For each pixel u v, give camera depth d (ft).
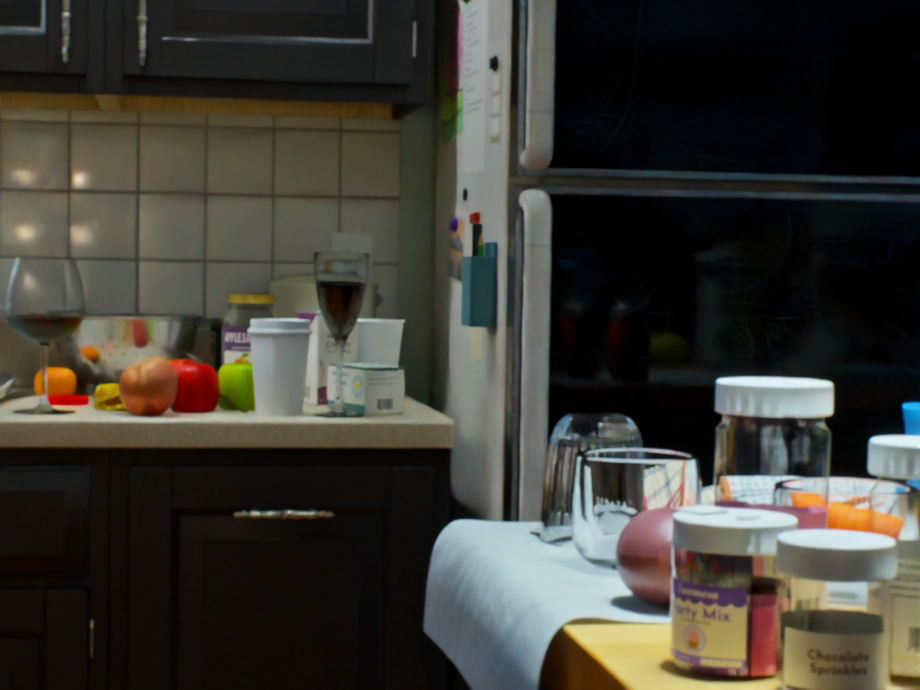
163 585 8.216
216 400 8.553
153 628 8.218
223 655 8.278
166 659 8.233
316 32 9.189
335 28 9.198
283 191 10.230
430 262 10.384
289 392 8.449
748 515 3.103
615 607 3.650
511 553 4.256
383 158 10.306
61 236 10.058
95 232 10.084
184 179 10.144
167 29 9.074
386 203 10.320
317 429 8.239
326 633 8.344
